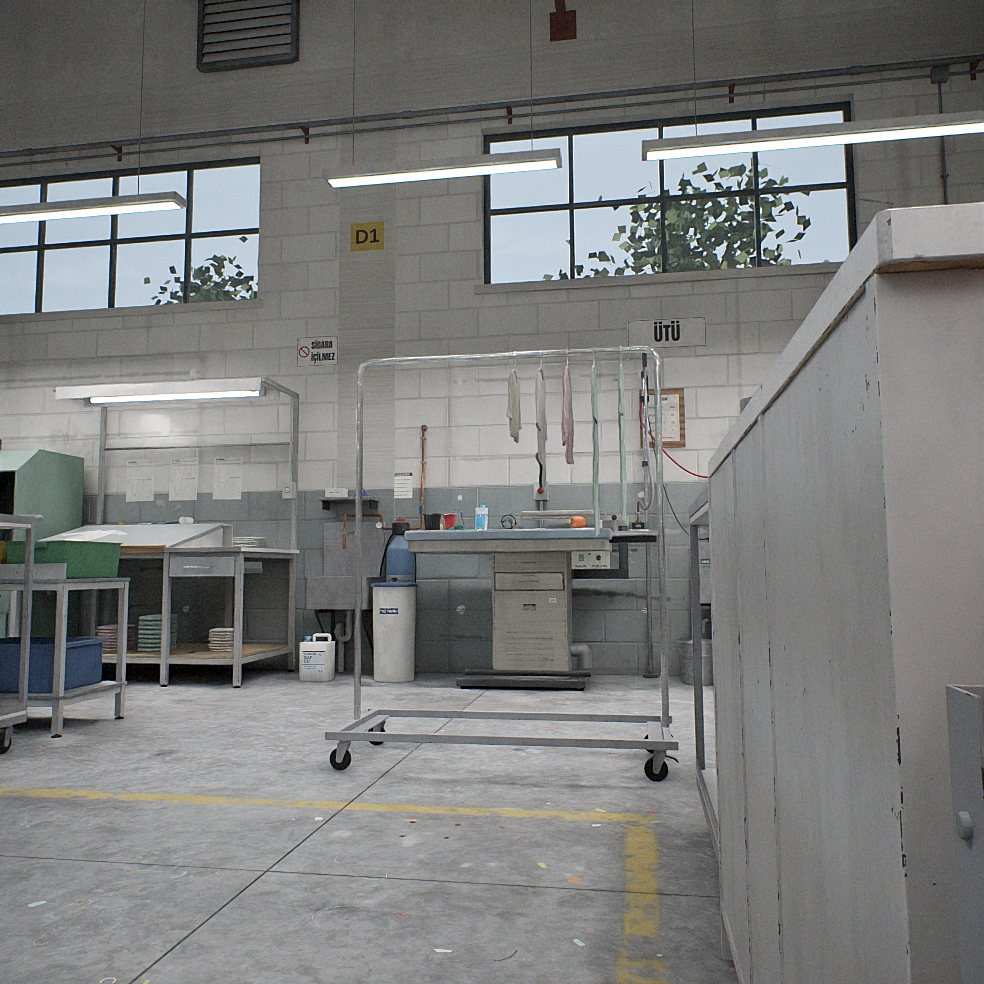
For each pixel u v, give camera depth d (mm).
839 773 579
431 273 5699
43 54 6384
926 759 432
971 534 438
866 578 500
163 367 5973
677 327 5380
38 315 6159
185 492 5853
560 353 3016
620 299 5466
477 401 5562
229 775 2755
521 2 5768
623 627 5269
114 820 2267
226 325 5920
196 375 5924
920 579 440
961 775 348
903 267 450
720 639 1398
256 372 5848
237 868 1898
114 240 6234
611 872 1859
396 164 4449
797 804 738
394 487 5602
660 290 5424
